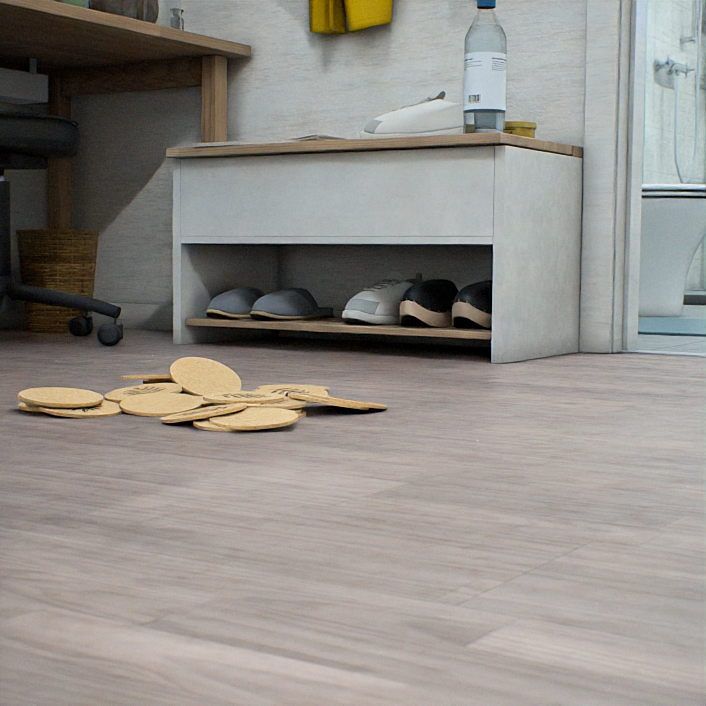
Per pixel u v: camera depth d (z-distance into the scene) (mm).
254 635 665
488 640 660
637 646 651
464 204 2344
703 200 4012
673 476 1154
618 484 1111
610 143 2550
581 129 2596
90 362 2282
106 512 974
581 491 1077
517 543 881
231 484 1096
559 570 807
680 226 4023
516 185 2337
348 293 2925
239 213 2624
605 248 2570
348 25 2878
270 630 674
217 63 2984
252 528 922
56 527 920
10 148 2569
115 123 3273
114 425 1460
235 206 2628
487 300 2428
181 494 1049
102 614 701
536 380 2022
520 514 980
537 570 806
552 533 914
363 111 2871
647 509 1003
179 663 619
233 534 902
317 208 2519
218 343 2781
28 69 3206
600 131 2559
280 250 3020
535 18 2634
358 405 1581
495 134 2277
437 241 2380
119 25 2641
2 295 2675
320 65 2925
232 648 643
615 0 2525
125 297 3294
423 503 1020
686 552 859
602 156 2561
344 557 837
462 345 2762
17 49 2933
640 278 4099
